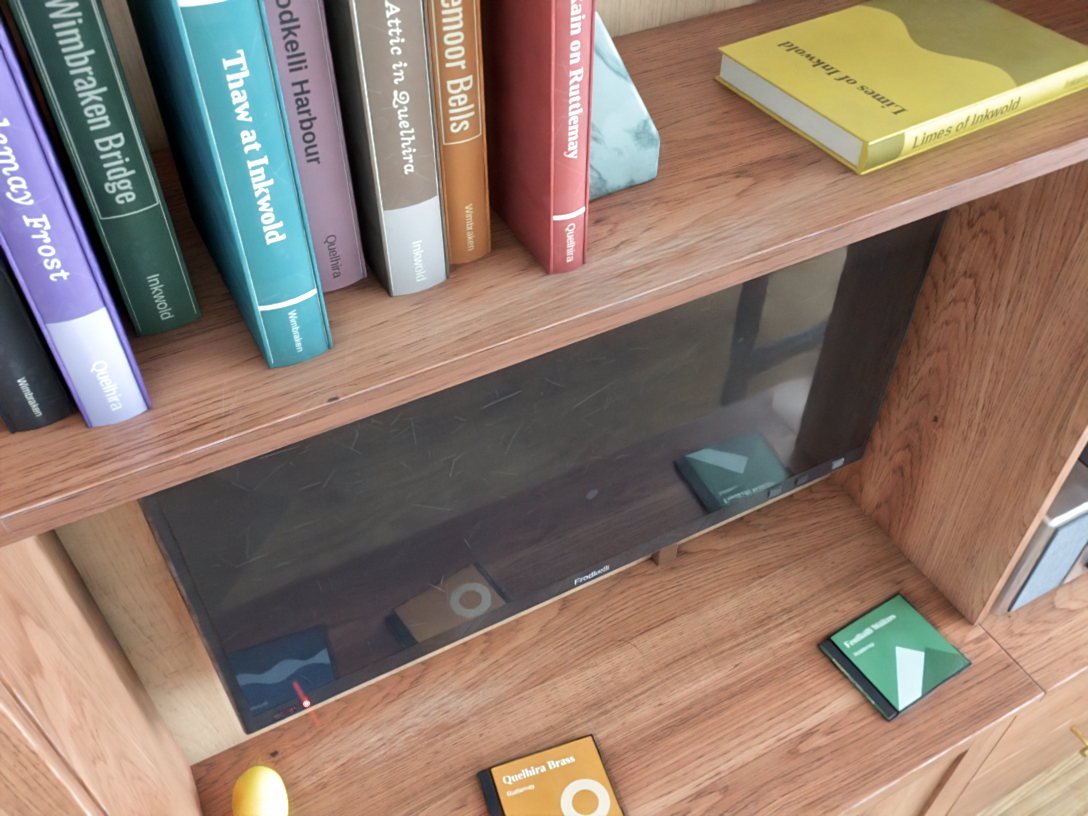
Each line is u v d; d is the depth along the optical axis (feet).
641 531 3.592
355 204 1.756
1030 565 3.950
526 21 1.601
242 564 2.684
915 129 2.116
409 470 2.763
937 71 2.276
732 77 2.366
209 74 1.320
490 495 3.017
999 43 2.374
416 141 1.634
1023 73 2.269
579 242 1.851
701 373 3.134
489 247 1.914
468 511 3.016
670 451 3.341
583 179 1.759
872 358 3.585
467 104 1.678
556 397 2.865
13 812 1.809
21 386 1.534
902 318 3.505
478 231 1.870
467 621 3.420
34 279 1.389
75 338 1.474
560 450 3.040
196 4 1.255
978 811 5.358
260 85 1.363
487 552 3.207
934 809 4.700
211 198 1.582
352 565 2.915
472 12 1.580
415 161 1.657
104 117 1.475
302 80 1.555
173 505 2.427
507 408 2.793
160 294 1.709
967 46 2.363
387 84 1.543
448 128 1.695
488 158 1.954
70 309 1.440
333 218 1.744
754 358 3.222
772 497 3.915
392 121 1.589
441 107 1.667
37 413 1.578
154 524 2.442
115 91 1.464
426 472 2.804
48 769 1.777
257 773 3.575
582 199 1.787
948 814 4.971
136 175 1.558
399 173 1.658
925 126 2.128
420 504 2.883
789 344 3.268
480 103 1.700
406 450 2.704
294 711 3.265
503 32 1.694
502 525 3.150
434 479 2.841
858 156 2.112
